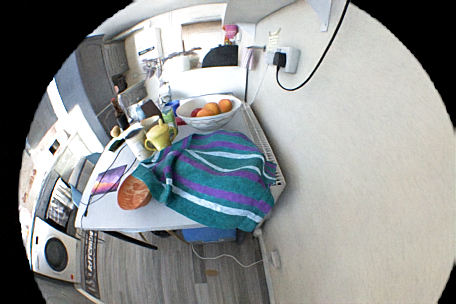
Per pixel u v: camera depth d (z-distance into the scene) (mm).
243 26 271
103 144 1007
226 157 356
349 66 84
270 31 210
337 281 201
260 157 329
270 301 734
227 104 406
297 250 410
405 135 53
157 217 279
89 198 272
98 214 258
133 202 278
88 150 896
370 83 69
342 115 159
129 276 713
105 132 892
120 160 379
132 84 1304
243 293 775
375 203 128
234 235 791
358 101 111
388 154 92
